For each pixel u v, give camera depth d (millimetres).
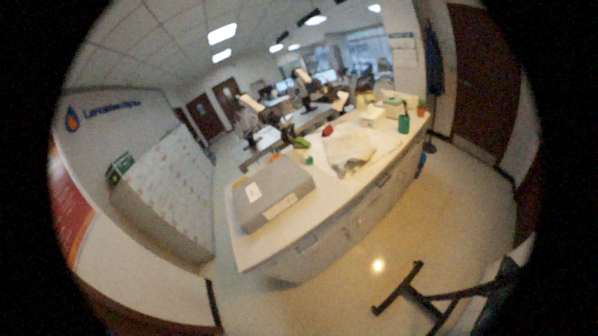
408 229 952
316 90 964
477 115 683
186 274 884
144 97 1524
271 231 527
